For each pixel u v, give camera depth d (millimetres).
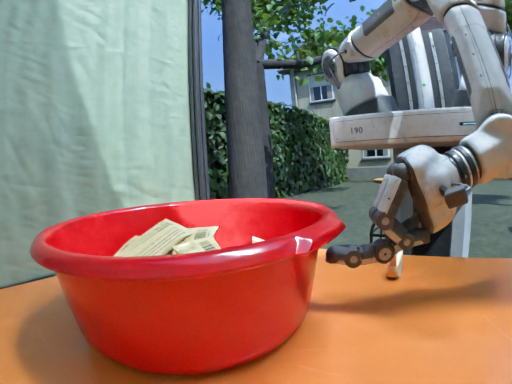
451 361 205
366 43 635
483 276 365
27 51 459
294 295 274
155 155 758
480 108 312
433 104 730
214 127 6011
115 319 217
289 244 226
